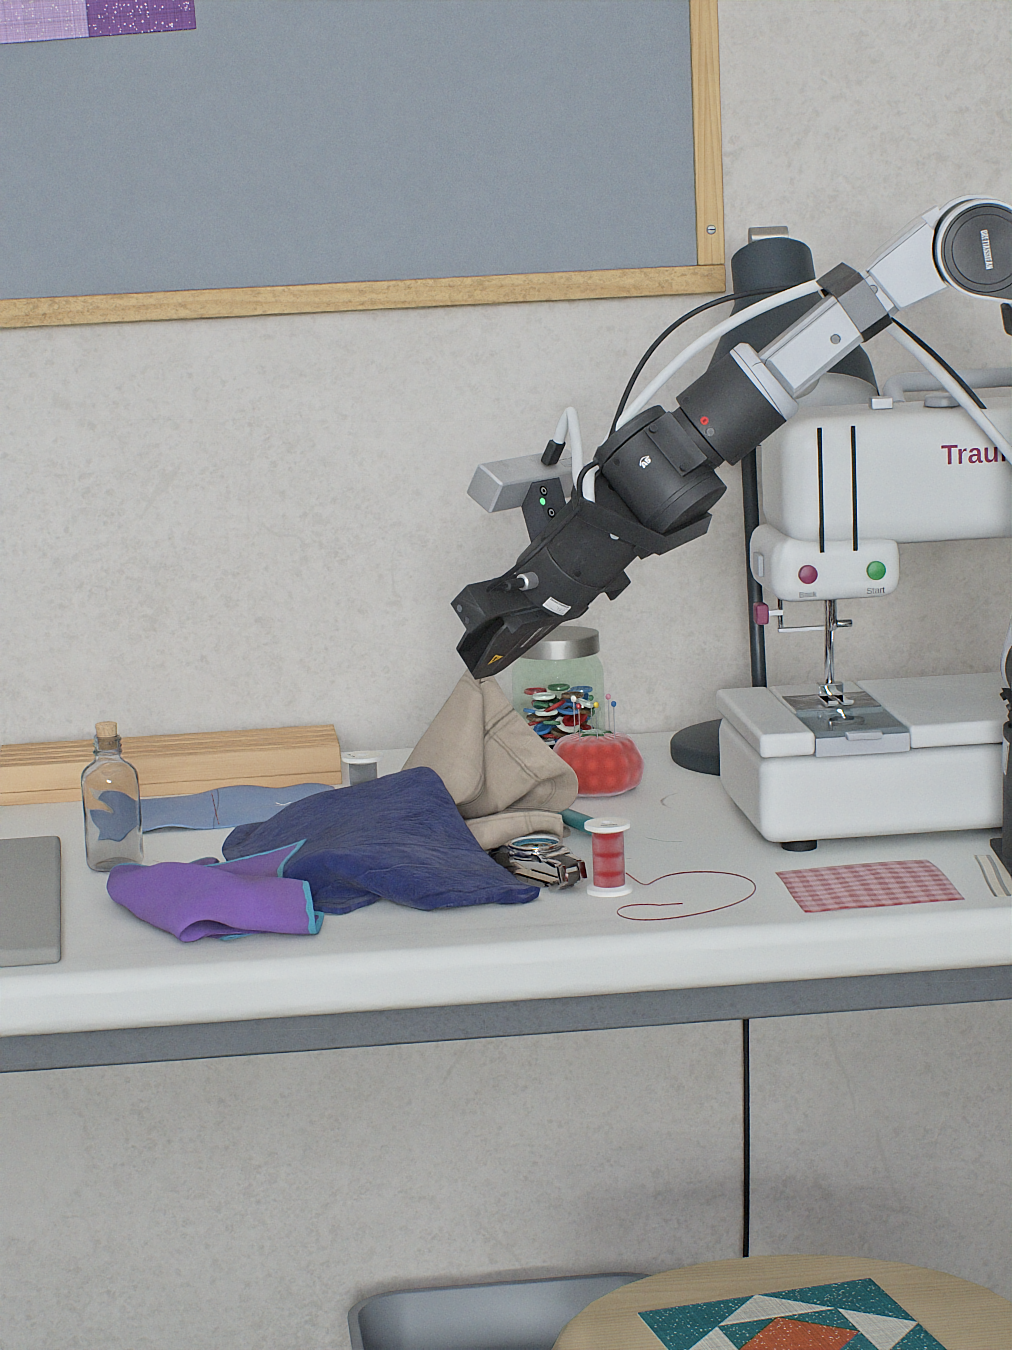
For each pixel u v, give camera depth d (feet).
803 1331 6.626
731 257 8.201
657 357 8.227
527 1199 8.608
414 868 6.632
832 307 6.530
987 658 8.475
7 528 8.119
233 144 7.942
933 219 6.556
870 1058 8.645
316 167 7.976
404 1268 8.605
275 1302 8.581
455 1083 8.525
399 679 8.306
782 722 7.010
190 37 7.883
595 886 6.698
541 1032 6.466
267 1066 8.458
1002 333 8.318
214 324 8.084
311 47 7.920
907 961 6.423
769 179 8.176
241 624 8.233
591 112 8.028
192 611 8.212
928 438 6.939
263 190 7.971
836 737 6.902
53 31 7.833
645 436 6.605
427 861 6.669
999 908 6.455
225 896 6.431
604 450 6.637
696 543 8.329
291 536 8.205
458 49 7.962
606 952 6.349
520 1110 8.560
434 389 8.177
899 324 6.872
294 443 8.162
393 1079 8.504
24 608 8.162
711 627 8.375
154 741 7.973
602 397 8.230
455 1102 8.535
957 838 7.042
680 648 8.376
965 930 6.424
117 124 7.901
